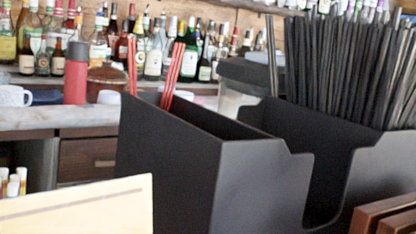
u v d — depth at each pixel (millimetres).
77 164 1504
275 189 311
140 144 366
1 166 1865
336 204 425
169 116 325
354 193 377
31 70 1757
